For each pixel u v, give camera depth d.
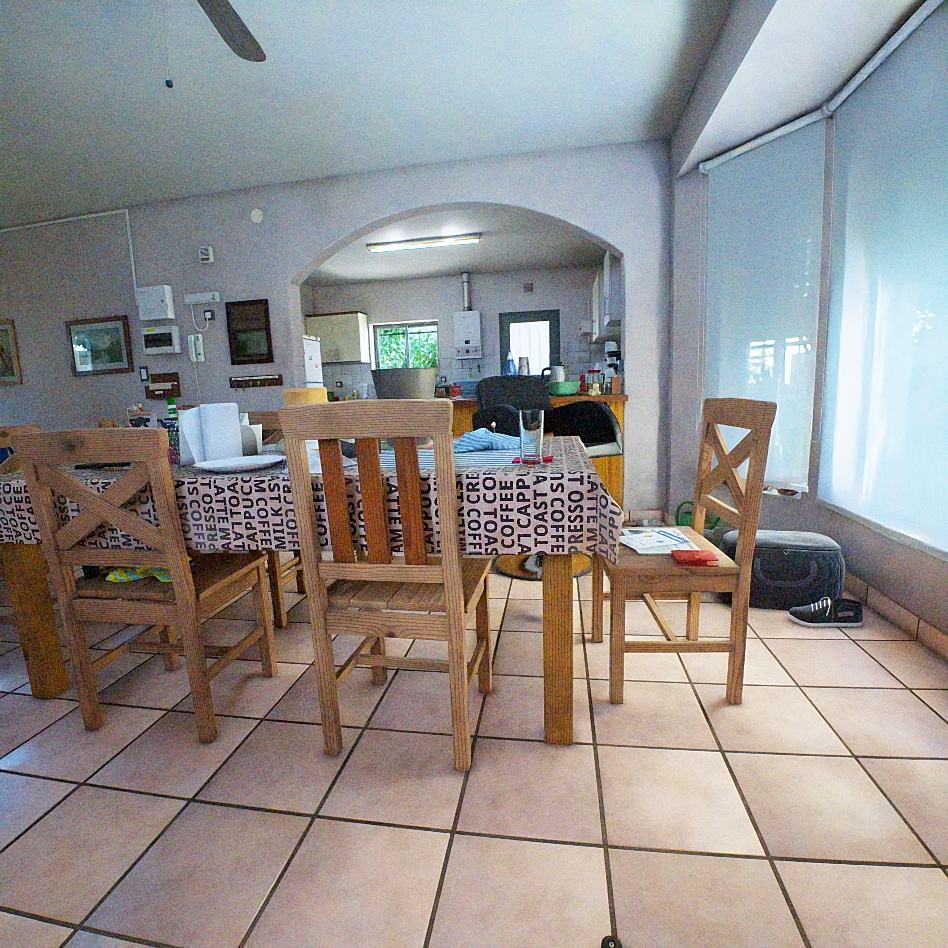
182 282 3.984
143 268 4.018
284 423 1.213
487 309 7.023
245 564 1.679
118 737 1.503
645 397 3.572
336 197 3.676
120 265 4.046
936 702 1.490
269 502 1.364
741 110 2.355
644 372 3.544
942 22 1.575
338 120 2.903
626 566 1.517
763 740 1.385
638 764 1.325
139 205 3.932
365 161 3.450
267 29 2.121
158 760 1.401
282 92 2.593
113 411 4.288
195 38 2.141
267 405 4.045
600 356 6.887
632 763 1.330
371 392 7.494
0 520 1.537
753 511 1.445
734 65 2.068
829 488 2.438
